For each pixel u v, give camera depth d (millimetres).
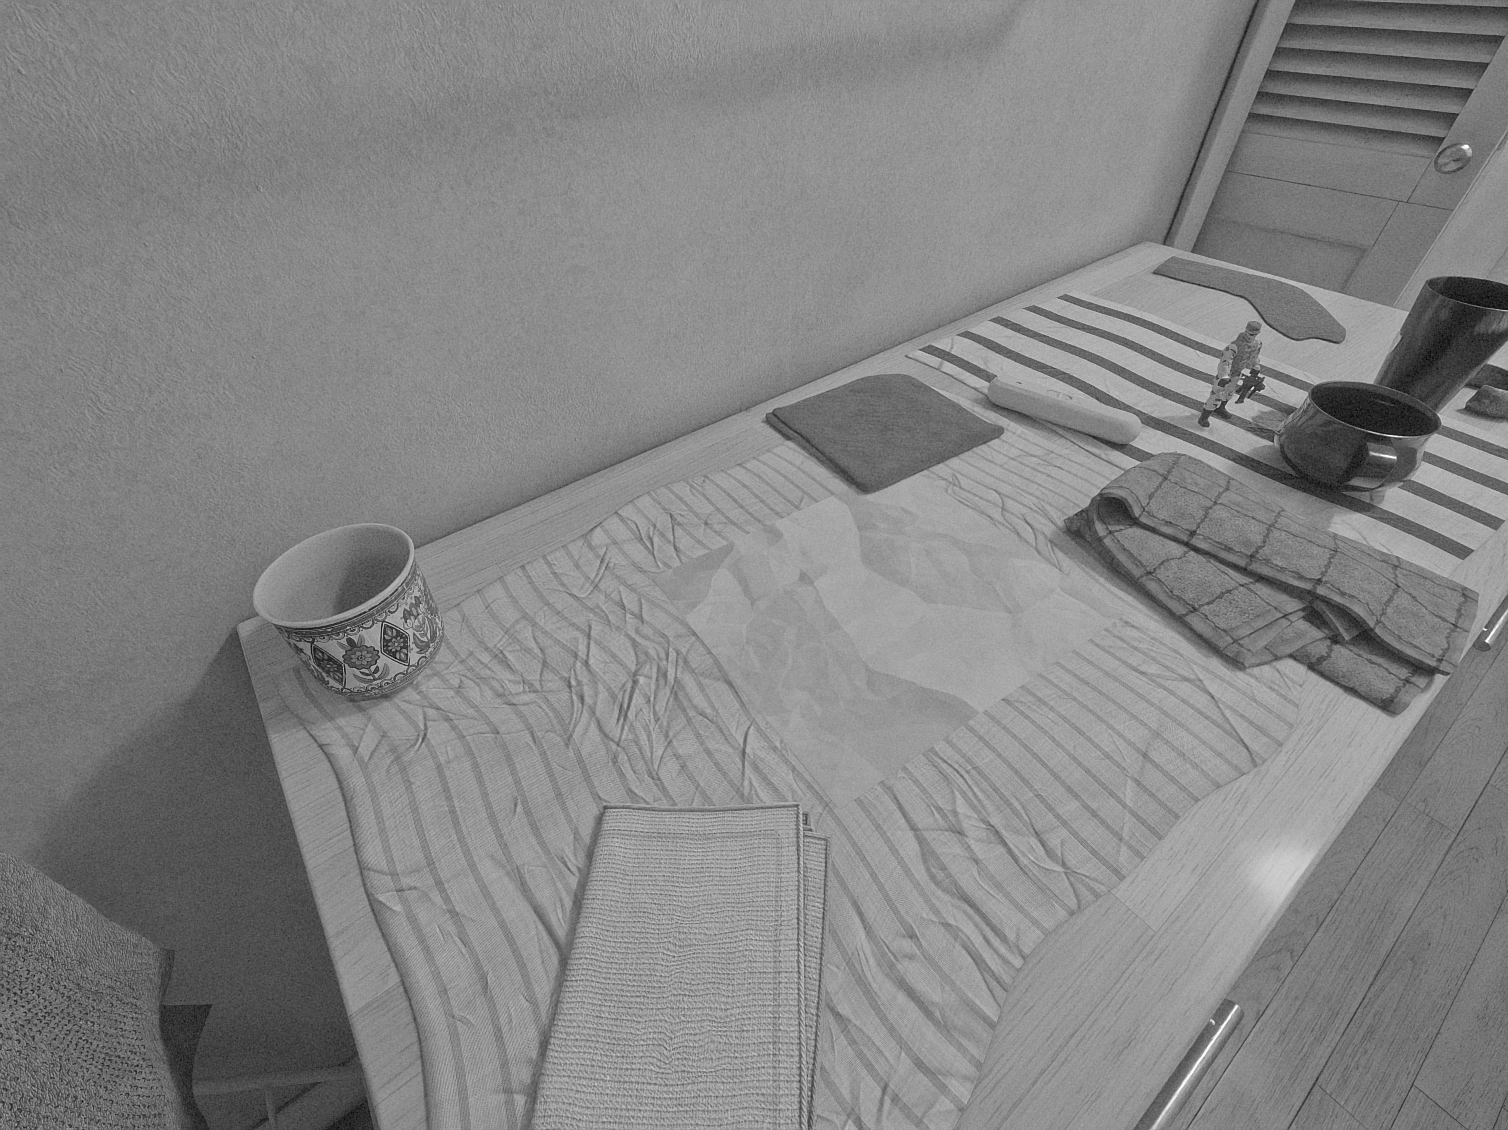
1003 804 389
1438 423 543
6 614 421
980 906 349
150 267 375
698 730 429
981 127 705
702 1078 292
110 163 345
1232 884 356
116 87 333
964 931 341
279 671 473
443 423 525
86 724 485
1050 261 919
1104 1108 291
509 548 560
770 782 403
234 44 349
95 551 432
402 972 333
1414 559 524
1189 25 826
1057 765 406
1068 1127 286
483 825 387
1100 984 324
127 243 365
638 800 396
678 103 502
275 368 437
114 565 442
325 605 464
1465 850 1198
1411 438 529
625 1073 294
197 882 617
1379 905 1136
